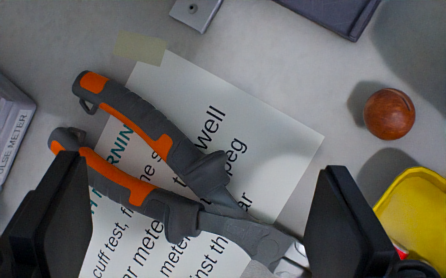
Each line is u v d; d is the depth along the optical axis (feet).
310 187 0.726
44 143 0.938
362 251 0.274
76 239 0.338
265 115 0.756
